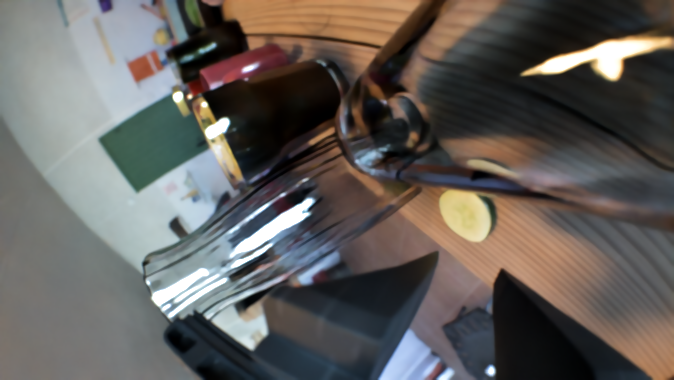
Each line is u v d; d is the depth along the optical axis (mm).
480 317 1166
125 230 2612
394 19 122
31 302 866
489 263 166
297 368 50
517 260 140
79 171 1854
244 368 56
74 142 1675
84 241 1994
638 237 57
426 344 2869
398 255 2257
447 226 191
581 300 99
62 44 1081
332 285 56
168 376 2130
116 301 2086
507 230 138
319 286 54
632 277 63
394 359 2793
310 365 51
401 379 2556
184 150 2654
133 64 1688
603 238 77
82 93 1504
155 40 1609
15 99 932
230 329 3500
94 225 2259
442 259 1676
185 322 66
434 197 187
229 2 292
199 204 3202
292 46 234
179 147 2590
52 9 788
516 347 60
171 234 3142
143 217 2717
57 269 1349
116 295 2150
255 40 299
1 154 869
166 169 2622
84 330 1334
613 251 73
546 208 105
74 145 1689
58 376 763
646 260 54
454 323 1441
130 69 1696
